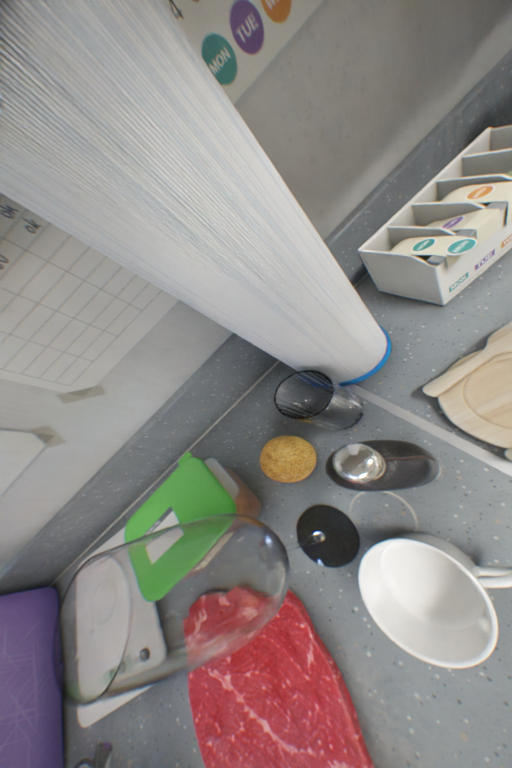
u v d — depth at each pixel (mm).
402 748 188
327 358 261
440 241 267
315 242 177
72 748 324
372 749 196
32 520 407
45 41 78
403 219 315
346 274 396
